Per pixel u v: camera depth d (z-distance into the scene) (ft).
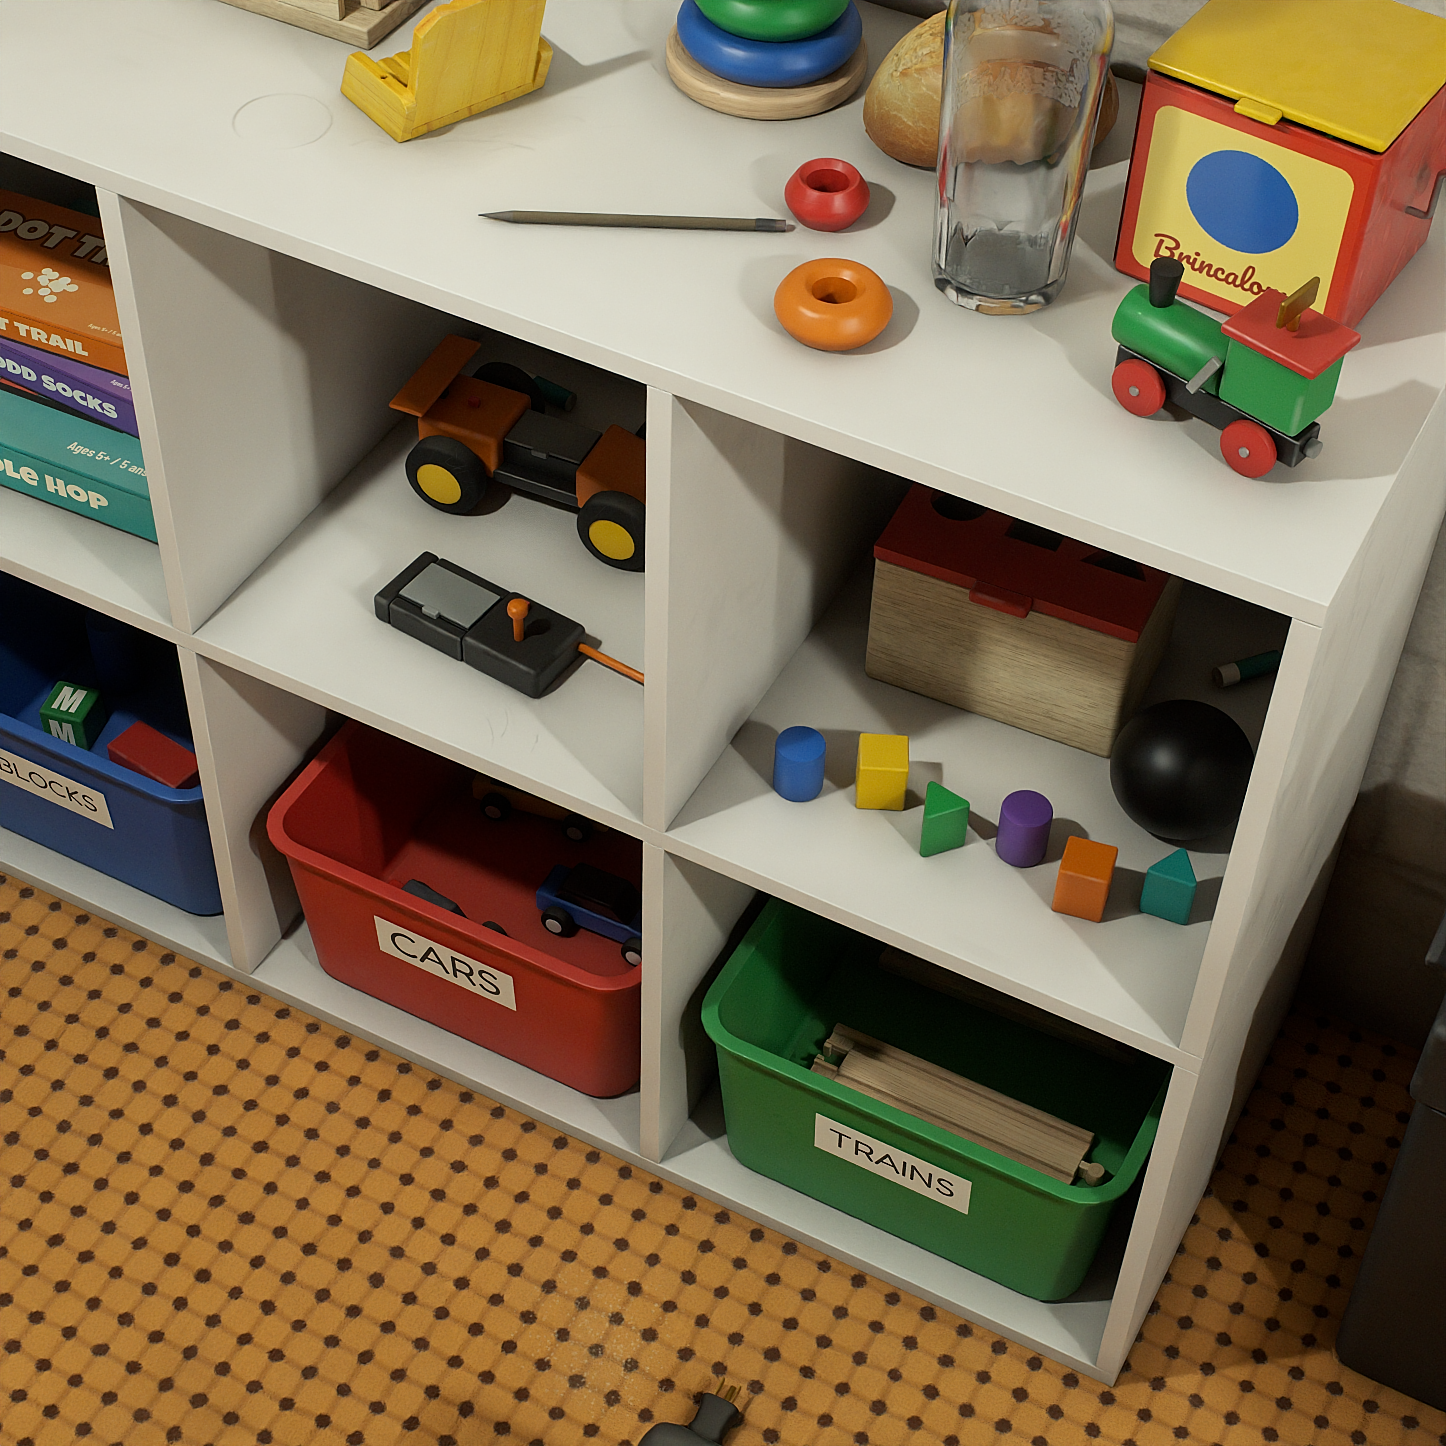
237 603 5.847
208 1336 6.006
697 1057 6.279
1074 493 4.324
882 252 4.773
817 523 5.593
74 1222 6.206
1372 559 4.509
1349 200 4.371
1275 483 4.359
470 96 4.995
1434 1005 6.557
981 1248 6.015
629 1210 6.279
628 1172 6.355
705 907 5.880
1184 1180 5.700
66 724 7.098
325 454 6.024
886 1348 6.042
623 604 5.886
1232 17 4.531
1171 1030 5.100
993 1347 6.053
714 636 5.242
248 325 5.510
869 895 5.314
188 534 5.599
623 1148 6.341
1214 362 4.257
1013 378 4.530
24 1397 5.884
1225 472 4.374
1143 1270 5.620
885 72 4.899
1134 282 4.735
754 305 4.650
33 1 5.271
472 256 4.724
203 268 5.274
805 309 4.516
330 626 5.806
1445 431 4.867
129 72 5.103
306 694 5.706
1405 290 4.744
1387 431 4.463
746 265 4.732
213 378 5.461
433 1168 6.344
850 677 5.748
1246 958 5.104
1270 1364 6.046
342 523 6.043
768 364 4.535
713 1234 6.240
